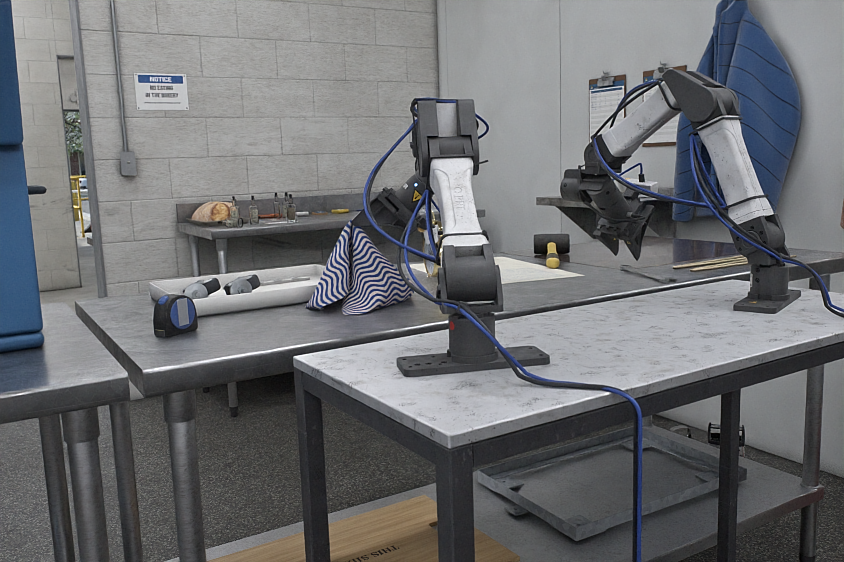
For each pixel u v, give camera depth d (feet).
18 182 3.897
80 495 3.596
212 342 4.040
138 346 4.007
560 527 6.141
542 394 2.937
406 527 6.279
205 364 3.672
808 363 3.644
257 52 13.335
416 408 2.823
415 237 15.425
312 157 14.085
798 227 9.057
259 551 5.972
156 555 7.689
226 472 9.713
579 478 7.206
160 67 12.533
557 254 6.587
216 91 13.046
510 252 7.377
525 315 4.669
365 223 4.913
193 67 12.804
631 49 10.941
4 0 3.547
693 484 6.991
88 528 3.622
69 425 3.531
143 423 11.697
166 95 12.624
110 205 12.376
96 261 12.803
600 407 2.915
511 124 13.451
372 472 9.555
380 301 4.752
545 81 12.572
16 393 3.264
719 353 3.439
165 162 12.744
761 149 8.812
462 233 3.466
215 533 8.107
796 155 8.980
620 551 5.860
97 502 3.634
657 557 5.778
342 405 3.247
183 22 12.640
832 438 8.979
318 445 3.676
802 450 9.327
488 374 3.233
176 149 12.812
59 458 5.340
